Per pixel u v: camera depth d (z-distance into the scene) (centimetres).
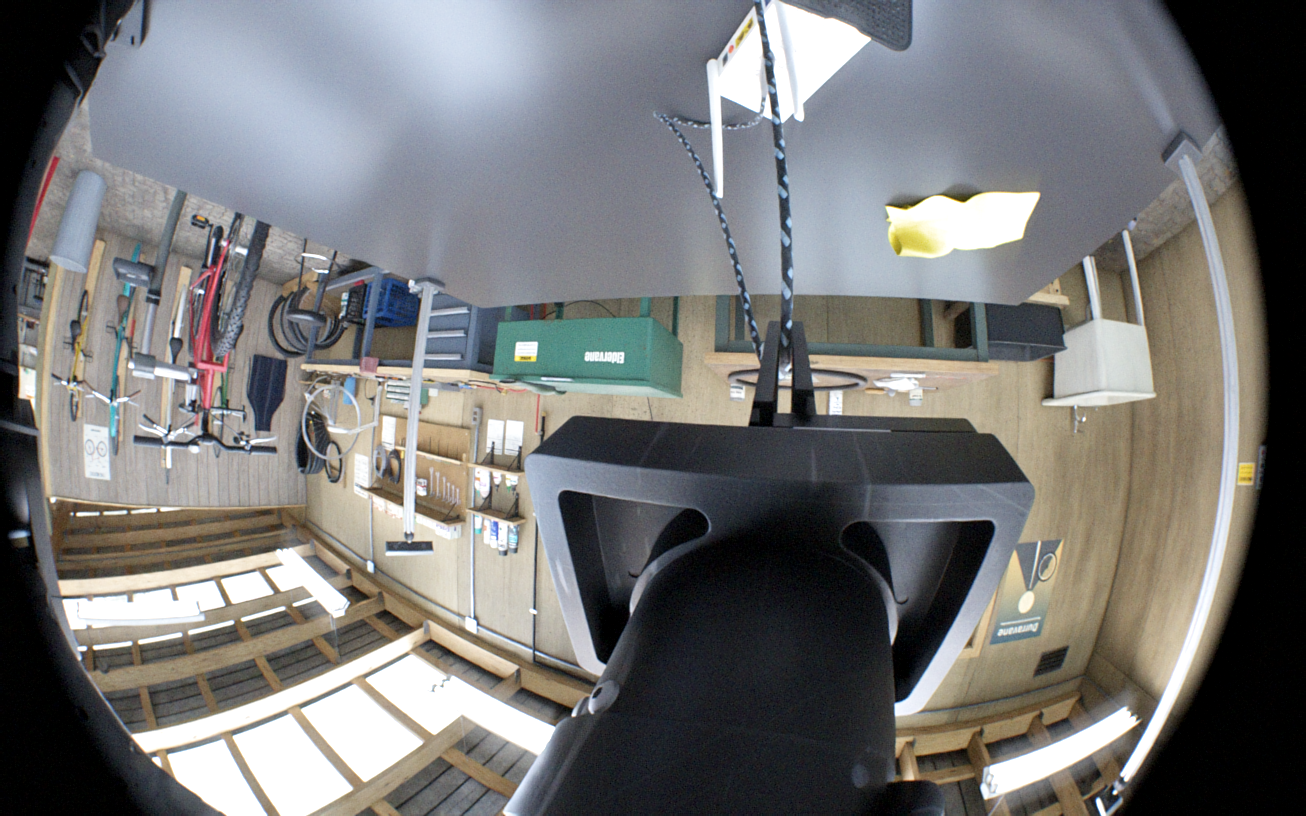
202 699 88.8
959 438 6.0
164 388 199.5
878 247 53.0
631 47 25.9
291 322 297.0
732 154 38.9
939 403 169.6
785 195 13.5
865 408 185.5
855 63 22.9
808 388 8.7
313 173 39.8
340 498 341.0
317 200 47.0
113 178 66.0
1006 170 26.8
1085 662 88.3
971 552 5.4
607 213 55.2
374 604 279.5
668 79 29.2
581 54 26.8
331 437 357.0
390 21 20.3
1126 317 110.9
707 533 6.8
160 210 128.4
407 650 240.6
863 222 47.2
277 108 25.7
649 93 31.2
